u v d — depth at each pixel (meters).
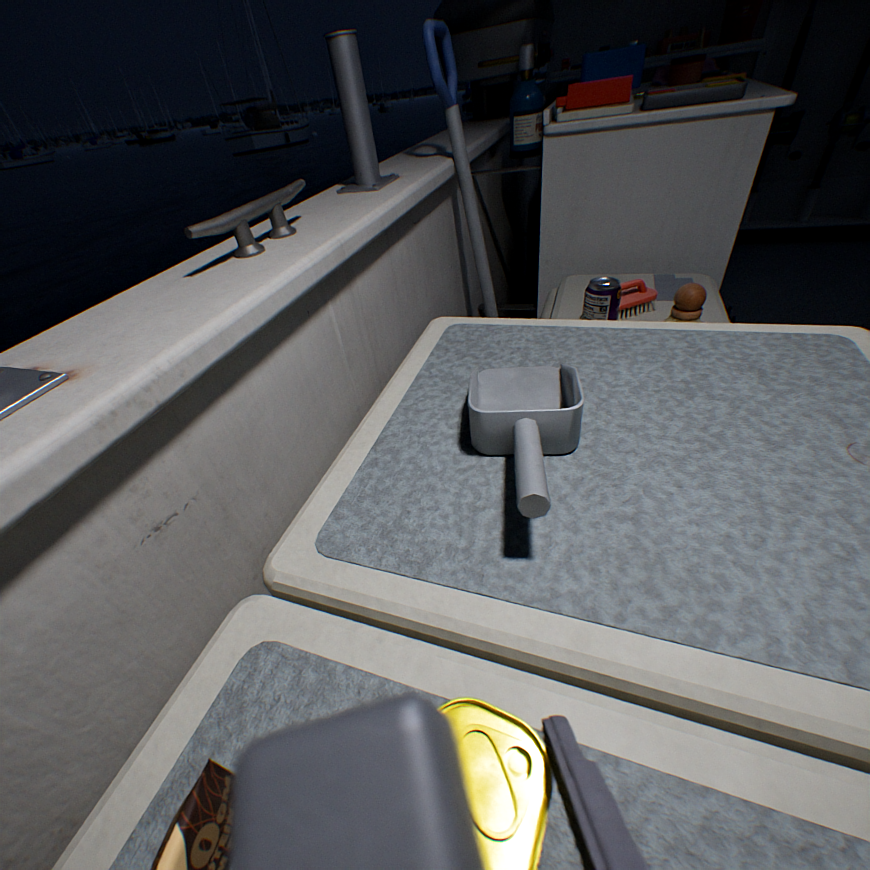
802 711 0.250
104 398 0.328
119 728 0.397
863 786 0.223
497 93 1.582
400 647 0.310
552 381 0.529
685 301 0.809
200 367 0.400
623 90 0.994
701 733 0.249
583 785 0.149
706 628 0.290
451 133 0.939
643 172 1.052
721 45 1.802
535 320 0.664
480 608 0.324
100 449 0.325
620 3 1.994
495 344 0.622
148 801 0.260
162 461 0.408
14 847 0.327
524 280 2.336
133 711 0.409
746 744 0.243
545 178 1.128
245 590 0.536
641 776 0.237
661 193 1.067
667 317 0.927
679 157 1.012
